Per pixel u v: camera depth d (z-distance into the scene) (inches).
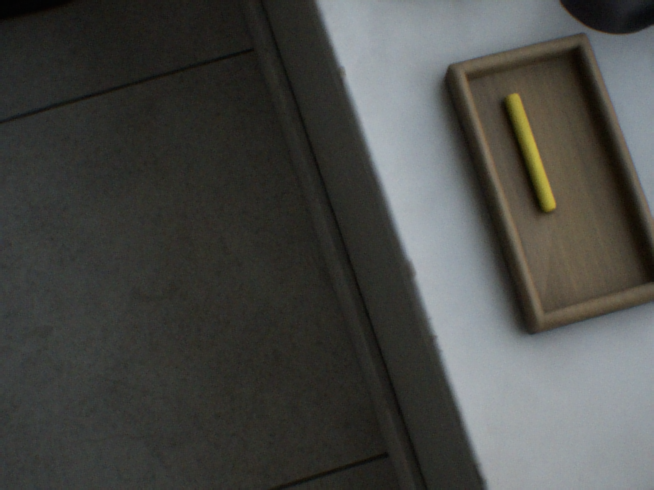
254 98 56.05
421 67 33.39
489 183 31.92
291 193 55.10
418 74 33.34
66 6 56.75
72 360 53.02
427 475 47.48
